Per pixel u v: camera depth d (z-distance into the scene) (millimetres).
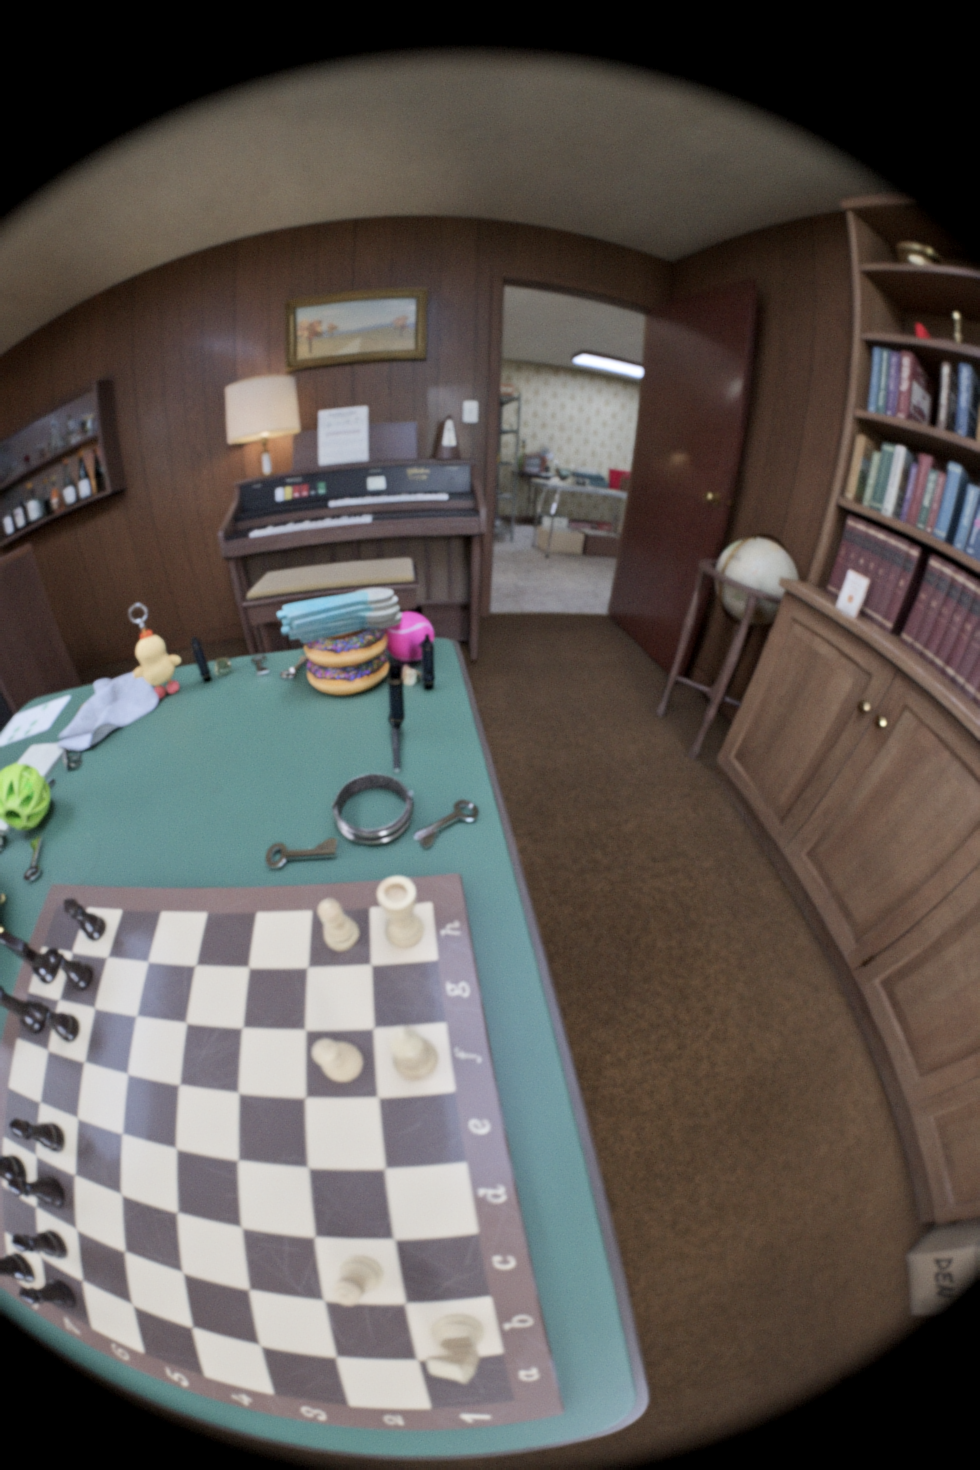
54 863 278
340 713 462
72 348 769
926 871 563
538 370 3984
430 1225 125
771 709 1089
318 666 478
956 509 402
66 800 340
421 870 311
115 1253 62
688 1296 289
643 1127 625
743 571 1102
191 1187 117
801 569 1169
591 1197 143
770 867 1127
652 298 1180
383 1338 67
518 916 283
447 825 341
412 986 230
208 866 300
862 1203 309
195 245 612
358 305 1164
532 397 4260
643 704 1803
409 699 485
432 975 236
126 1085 152
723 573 1164
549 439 4703
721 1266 328
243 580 1669
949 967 446
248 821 339
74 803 338
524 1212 138
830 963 852
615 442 4760
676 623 1872
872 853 730
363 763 400
